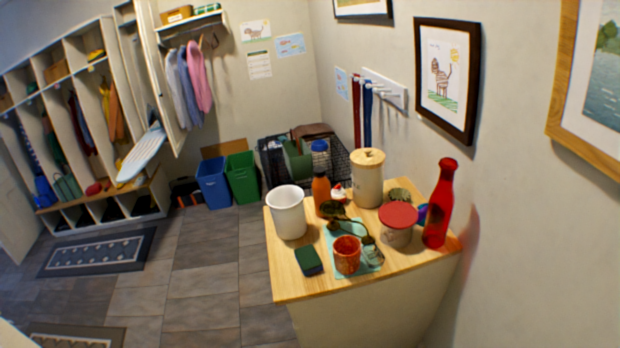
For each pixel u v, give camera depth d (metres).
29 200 2.463
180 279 1.941
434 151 0.886
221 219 2.536
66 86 2.048
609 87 0.223
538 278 0.446
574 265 0.340
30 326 1.374
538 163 0.433
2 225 1.902
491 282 0.638
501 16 0.416
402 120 1.083
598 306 0.271
